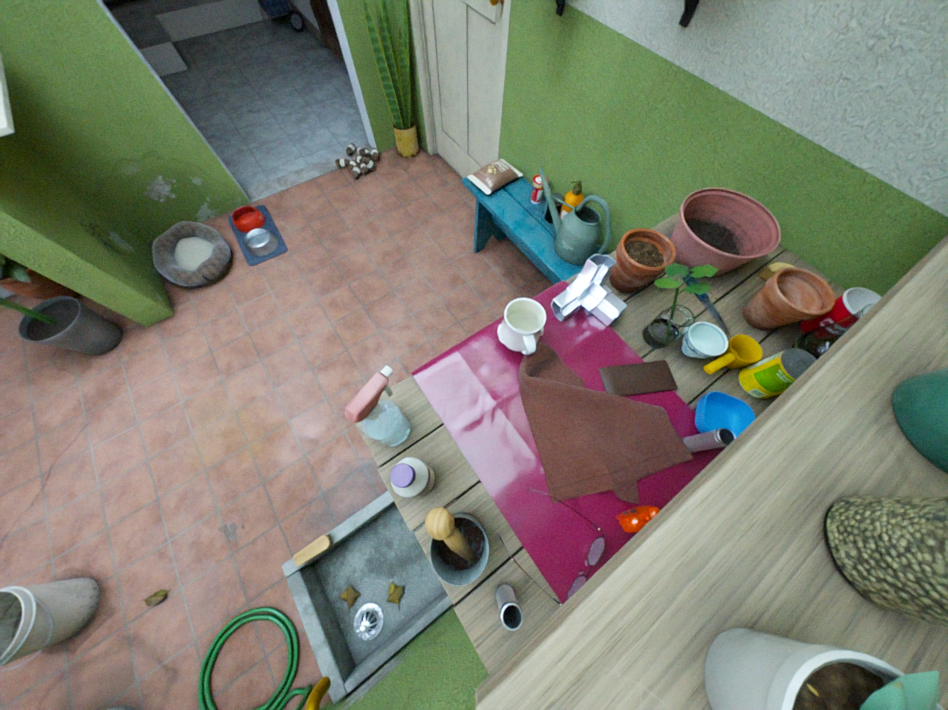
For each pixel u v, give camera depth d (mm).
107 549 1245
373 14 1707
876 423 243
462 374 667
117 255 1531
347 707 897
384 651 1004
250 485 1353
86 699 1065
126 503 1314
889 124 615
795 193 780
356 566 1193
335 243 1932
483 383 659
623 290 758
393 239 1955
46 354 1585
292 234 1955
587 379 669
